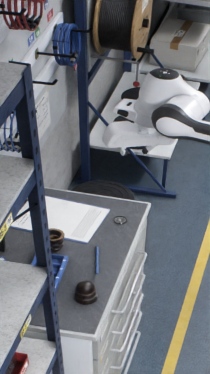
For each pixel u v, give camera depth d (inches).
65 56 110.58
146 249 146.68
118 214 99.54
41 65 116.81
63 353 89.95
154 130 77.79
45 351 82.64
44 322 85.50
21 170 56.92
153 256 145.50
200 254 147.05
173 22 179.12
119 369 117.15
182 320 134.71
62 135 141.87
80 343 87.11
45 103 123.76
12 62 50.15
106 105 160.17
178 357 128.82
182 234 150.66
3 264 70.58
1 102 47.15
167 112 69.48
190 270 143.76
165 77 70.26
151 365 127.09
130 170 163.48
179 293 139.30
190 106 70.72
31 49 109.80
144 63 179.16
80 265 92.32
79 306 87.66
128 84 166.71
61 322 85.73
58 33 115.48
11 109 49.05
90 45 129.91
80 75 133.02
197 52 174.09
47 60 119.11
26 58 107.95
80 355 89.76
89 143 149.08
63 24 116.81
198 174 164.69
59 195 101.12
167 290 139.55
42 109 122.99
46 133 128.80
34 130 54.59
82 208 99.50
